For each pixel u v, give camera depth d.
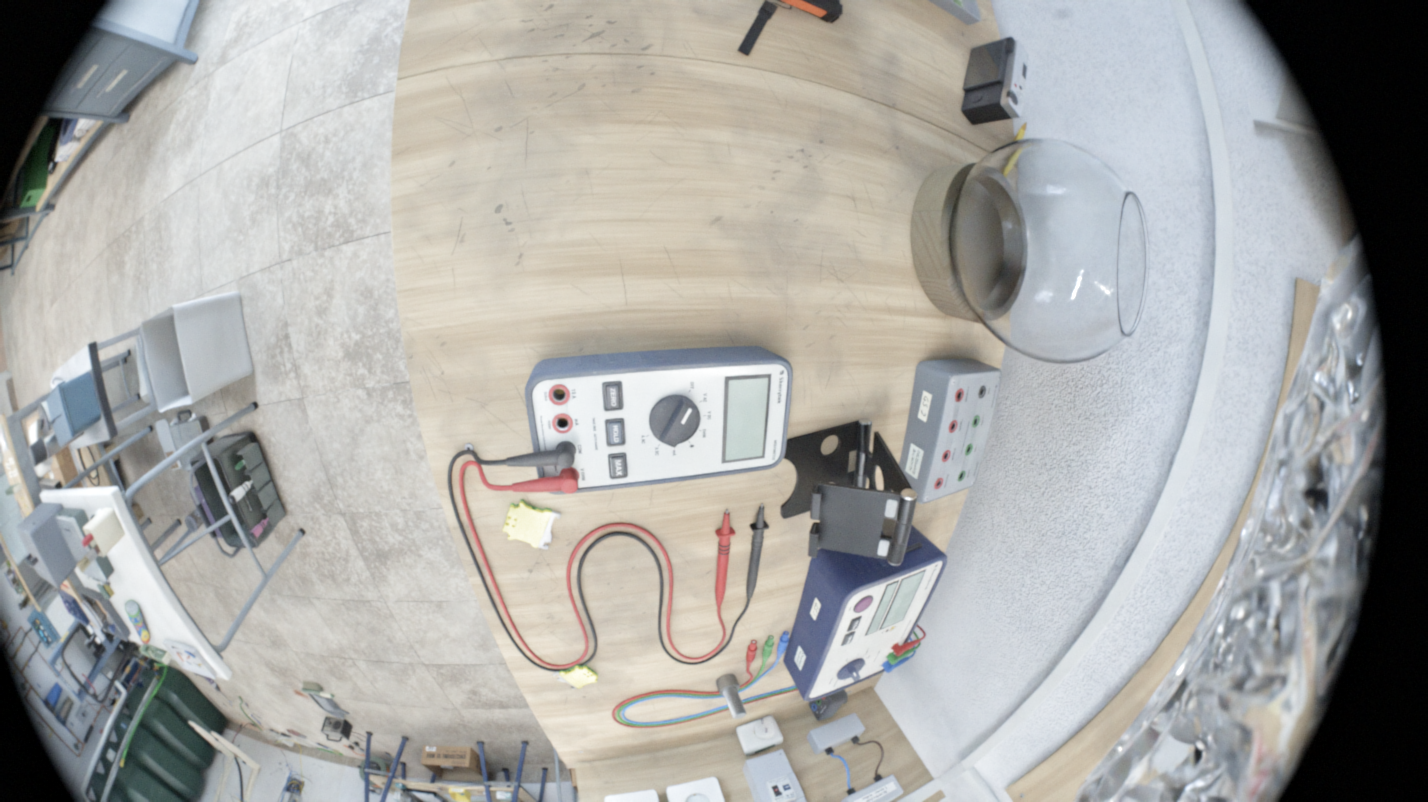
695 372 0.268
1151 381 0.221
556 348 0.283
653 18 0.197
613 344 0.292
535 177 0.233
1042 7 0.160
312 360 0.911
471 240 0.239
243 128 0.519
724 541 0.375
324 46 0.517
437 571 1.287
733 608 0.434
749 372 0.277
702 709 0.523
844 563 0.396
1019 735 0.341
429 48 0.168
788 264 0.298
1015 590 0.418
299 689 1.379
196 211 0.550
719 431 0.289
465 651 1.471
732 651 0.471
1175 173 0.122
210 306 0.606
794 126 0.254
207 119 0.417
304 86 0.558
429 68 0.176
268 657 1.249
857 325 0.333
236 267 0.704
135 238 0.417
